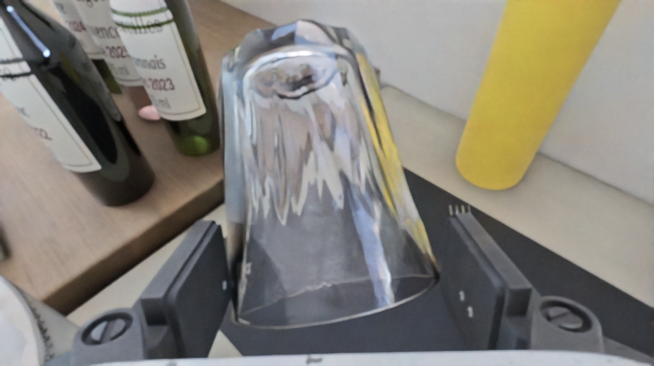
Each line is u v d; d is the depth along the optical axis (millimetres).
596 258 311
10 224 324
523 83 274
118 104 446
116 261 311
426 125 436
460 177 378
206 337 99
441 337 268
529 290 79
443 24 397
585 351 65
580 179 372
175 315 82
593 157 368
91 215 329
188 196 342
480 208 350
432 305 285
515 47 264
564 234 328
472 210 347
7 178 363
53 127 259
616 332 268
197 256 95
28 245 309
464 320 101
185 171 365
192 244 99
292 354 262
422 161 395
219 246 113
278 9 573
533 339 68
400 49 455
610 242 321
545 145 396
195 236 103
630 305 281
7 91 237
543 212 345
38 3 668
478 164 348
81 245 307
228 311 285
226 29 579
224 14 618
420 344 265
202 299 97
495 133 316
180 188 349
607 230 330
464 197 359
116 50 348
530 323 74
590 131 356
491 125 314
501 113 301
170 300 81
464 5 369
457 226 107
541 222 337
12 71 226
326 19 514
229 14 617
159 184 353
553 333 69
